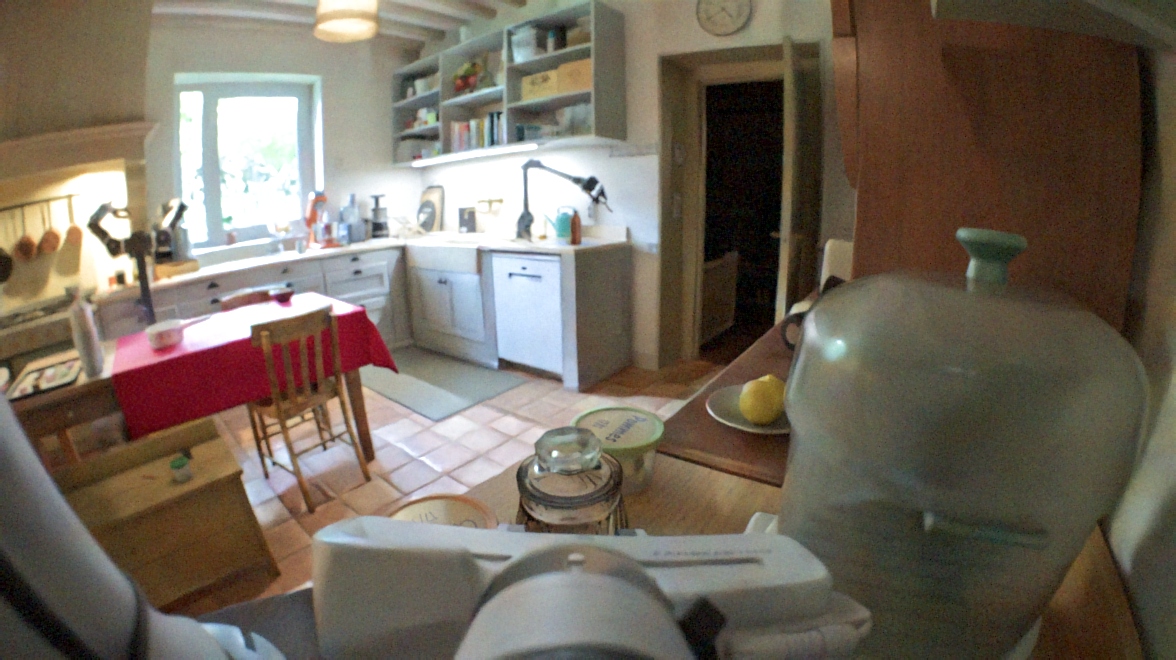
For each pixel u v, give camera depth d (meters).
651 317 3.221
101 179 1.959
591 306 2.926
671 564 0.165
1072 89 0.239
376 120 3.777
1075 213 0.267
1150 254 0.236
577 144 3.127
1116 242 0.247
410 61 3.902
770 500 0.434
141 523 0.880
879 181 0.365
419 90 3.613
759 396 0.557
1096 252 0.261
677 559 0.166
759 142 5.042
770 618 0.131
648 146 2.913
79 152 1.509
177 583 0.959
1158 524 0.169
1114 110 0.220
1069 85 0.240
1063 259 0.282
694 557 0.168
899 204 0.359
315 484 1.841
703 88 2.984
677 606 0.130
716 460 0.518
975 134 0.304
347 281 3.265
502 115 3.201
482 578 0.132
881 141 0.354
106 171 1.978
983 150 0.304
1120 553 0.207
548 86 2.822
